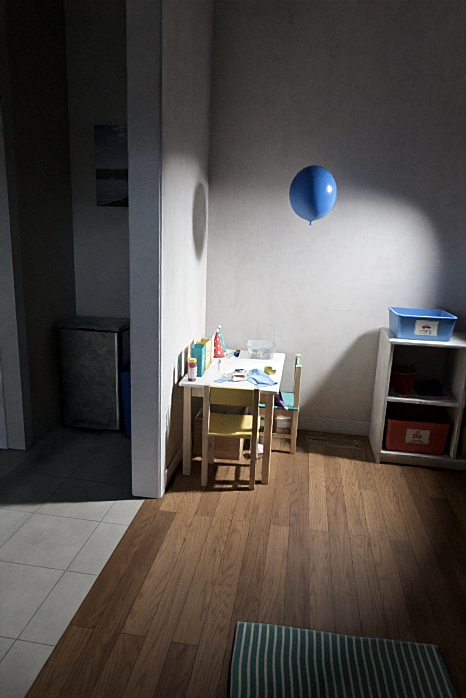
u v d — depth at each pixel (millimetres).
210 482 2378
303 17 2532
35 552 1828
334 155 2661
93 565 1771
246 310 2940
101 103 2797
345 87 2576
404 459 2638
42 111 2569
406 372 2694
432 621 1572
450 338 2571
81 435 2850
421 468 2603
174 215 2141
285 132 2674
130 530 1981
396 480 2466
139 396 2115
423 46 2475
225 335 2997
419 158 2597
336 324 2872
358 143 2628
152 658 1399
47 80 2595
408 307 2783
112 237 2970
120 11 2668
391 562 1847
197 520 2066
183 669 1368
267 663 1384
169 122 1968
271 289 2886
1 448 2651
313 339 2915
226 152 2748
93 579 1701
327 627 1532
